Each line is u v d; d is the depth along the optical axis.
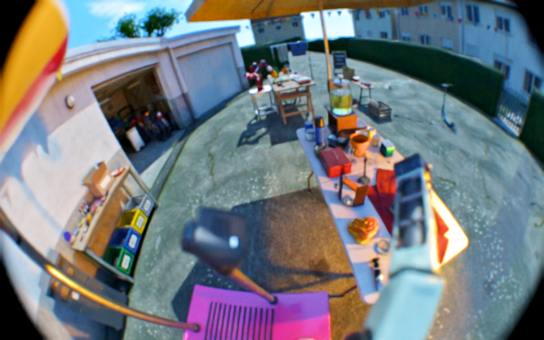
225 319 0.635
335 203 0.954
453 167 1.671
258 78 3.413
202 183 2.520
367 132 1.345
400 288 0.140
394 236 0.225
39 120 0.602
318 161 1.264
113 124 4.946
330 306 1.033
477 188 1.273
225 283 1.331
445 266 0.899
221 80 5.612
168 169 3.079
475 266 0.708
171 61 3.677
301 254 1.453
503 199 0.928
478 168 1.467
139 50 2.315
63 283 0.132
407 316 0.112
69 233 0.856
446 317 0.555
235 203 2.095
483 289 0.489
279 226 1.736
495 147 1.565
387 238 0.666
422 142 2.224
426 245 0.164
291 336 0.539
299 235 1.611
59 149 0.939
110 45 1.495
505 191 0.969
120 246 1.401
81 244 0.855
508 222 0.701
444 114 2.548
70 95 1.056
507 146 1.420
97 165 1.496
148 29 9.341
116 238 1.575
